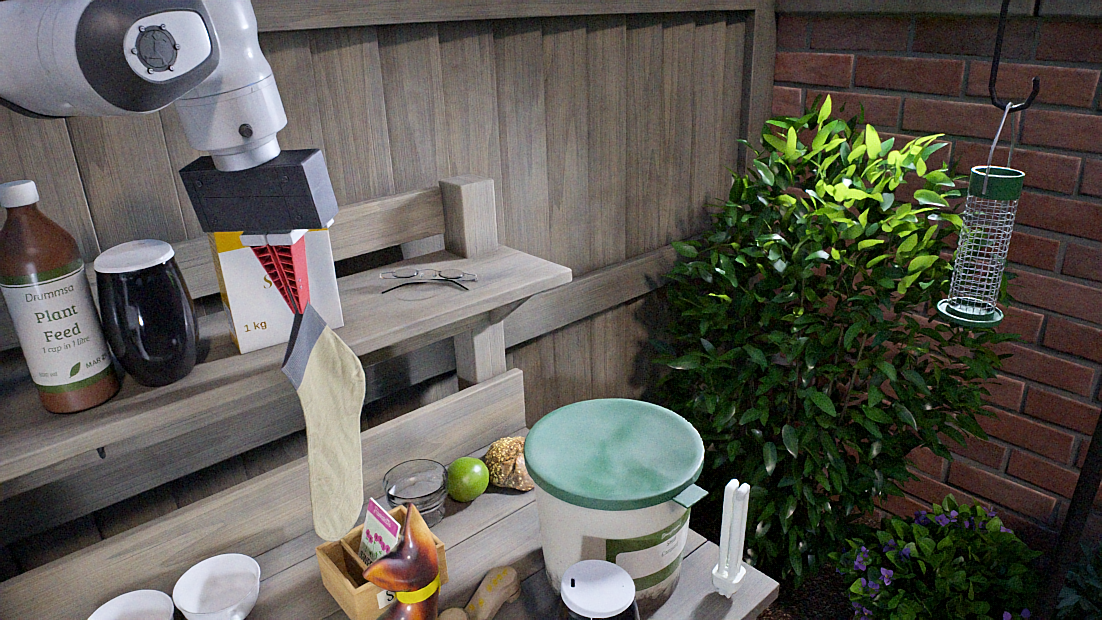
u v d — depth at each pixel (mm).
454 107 1090
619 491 745
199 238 846
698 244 1340
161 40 493
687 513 806
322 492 798
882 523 1405
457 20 1017
